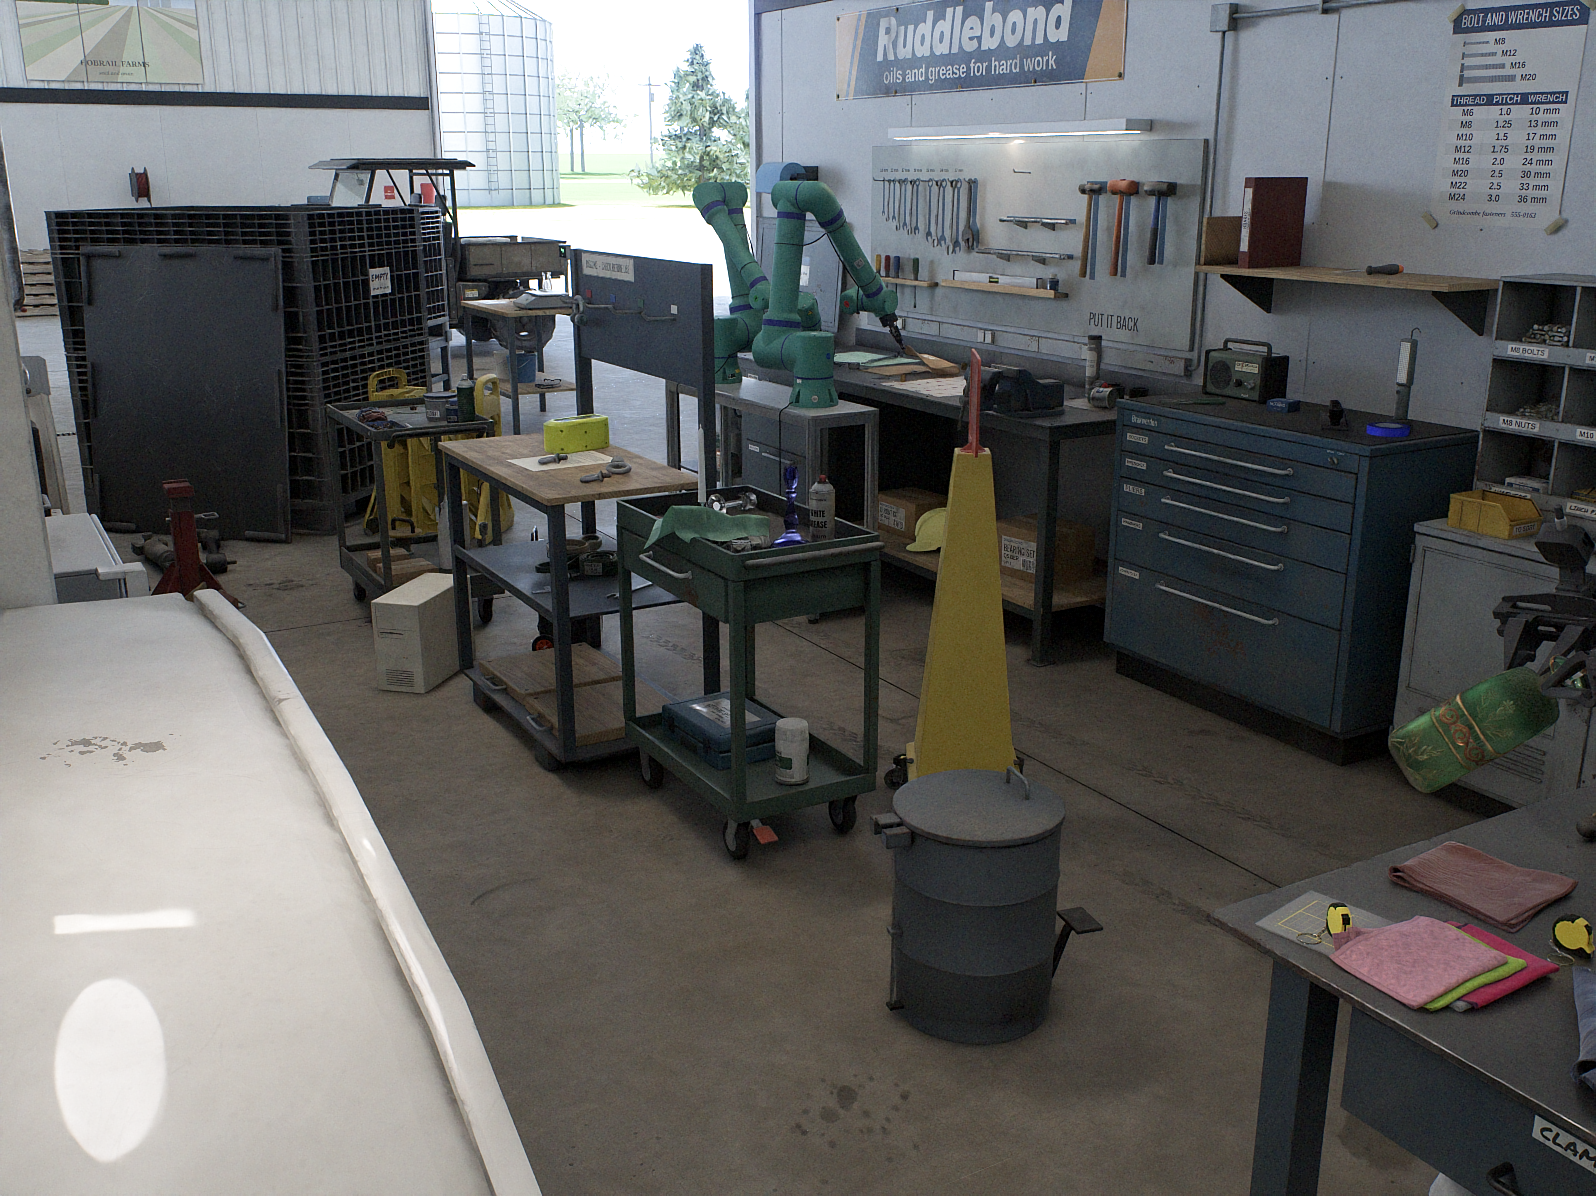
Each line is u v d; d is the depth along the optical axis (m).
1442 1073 1.641
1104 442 6.020
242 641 1.728
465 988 3.305
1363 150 4.751
